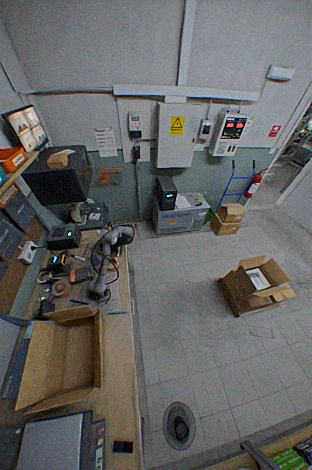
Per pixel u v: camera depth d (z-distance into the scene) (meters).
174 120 1.405
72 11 0.886
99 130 1.480
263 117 1.624
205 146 1.801
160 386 1.246
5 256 0.707
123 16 0.941
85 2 0.867
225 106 1.489
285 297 1.421
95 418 0.593
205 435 1.051
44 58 1.027
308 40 1.154
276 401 1.175
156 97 1.347
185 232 2.507
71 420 0.549
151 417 1.115
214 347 1.449
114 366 0.719
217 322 1.606
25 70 1.054
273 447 0.936
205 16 0.994
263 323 1.597
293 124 1.732
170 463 0.957
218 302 1.752
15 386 0.610
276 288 1.287
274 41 1.141
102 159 1.717
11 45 0.931
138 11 0.934
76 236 1.176
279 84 1.391
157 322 1.599
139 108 1.384
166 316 1.642
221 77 1.296
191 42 1.093
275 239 2.455
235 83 1.344
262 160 2.083
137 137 1.567
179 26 1.018
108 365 0.720
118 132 1.528
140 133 1.530
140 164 1.850
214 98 1.420
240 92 1.353
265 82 1.351
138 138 1.597
